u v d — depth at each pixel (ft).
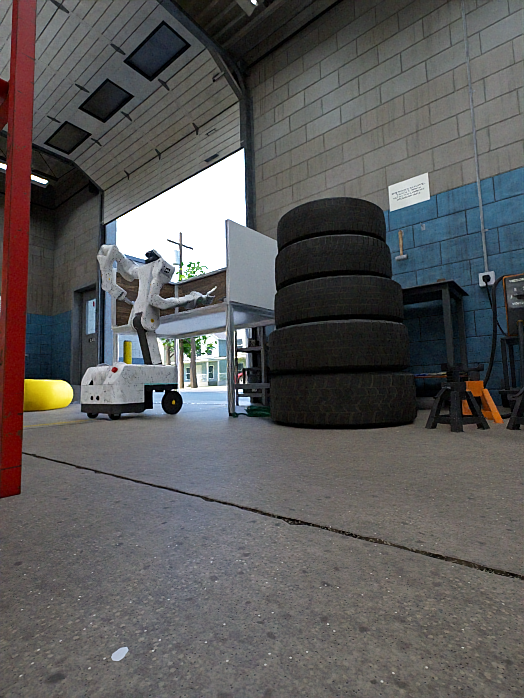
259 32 14.518
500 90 9.220
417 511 2.010
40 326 24.543
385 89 11.116
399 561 1.466
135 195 19.134
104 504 2.292
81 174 23.608
